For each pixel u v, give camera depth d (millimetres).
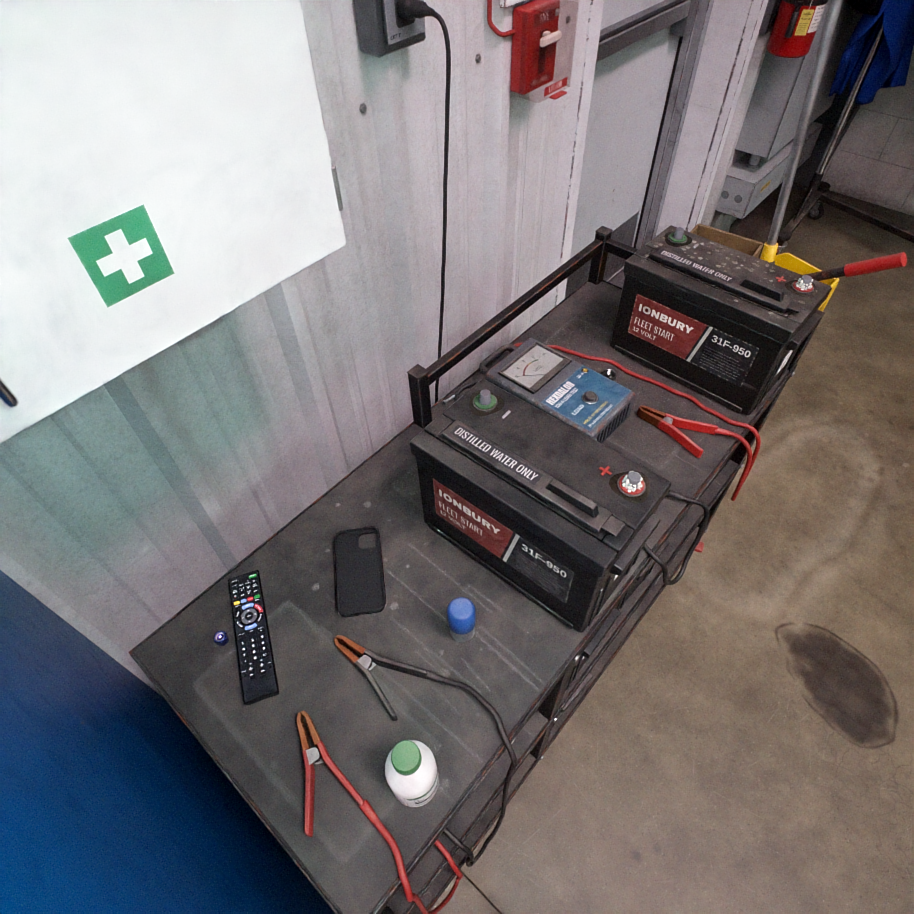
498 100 1232
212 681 864
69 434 914
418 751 673
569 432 864
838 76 2394
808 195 2714
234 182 575
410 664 872
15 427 535
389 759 710
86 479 978
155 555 1180
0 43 399
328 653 886
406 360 1482
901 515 1899
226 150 553
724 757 1469
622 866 1334
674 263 1109
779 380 1225
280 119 578
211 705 842
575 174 1590
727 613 1707
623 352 1278
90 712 715
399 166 1112
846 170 3107
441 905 1175
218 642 887
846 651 1625
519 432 867
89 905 364
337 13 900
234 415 1152
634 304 1187
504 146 1314
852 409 2194
